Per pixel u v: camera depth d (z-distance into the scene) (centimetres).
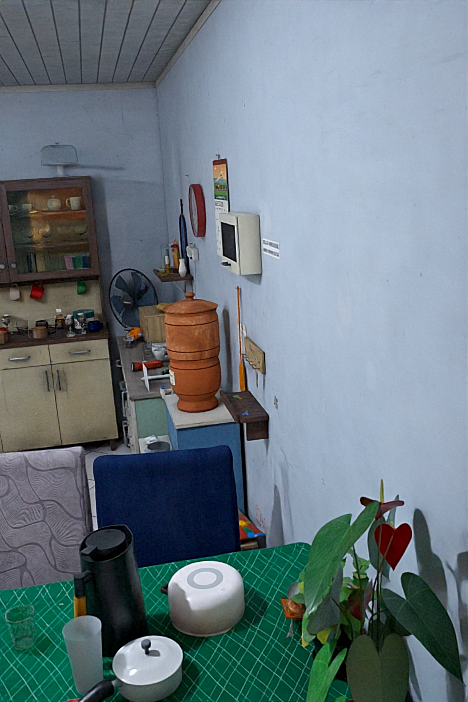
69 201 434.8
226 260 240.3
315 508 193.1
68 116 450.1
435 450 116.9
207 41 271.4
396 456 133.5
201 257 346.7
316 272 169.3
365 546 156.2
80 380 452.2
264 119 201.1
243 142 230.1
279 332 210.9
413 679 137.2
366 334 141.8
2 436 450.4
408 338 122.5
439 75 102.3
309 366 183.8
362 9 126.3
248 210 233.8
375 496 146.7
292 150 177.7
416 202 113.9
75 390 453.2
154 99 459.0
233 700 140.0
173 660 144.5
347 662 103.9
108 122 456.4
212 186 295.2
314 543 112.8
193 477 218.5
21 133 446.6
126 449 475.9
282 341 208.6
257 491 271.5
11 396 445.0
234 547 220.8
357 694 103.2
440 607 104.6
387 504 109.6
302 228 176.6
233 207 257.4
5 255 433.6
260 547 278.0
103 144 459.2
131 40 318.8
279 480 232.5
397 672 104.5
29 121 445.8
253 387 257.4
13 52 330.4
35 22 272.7
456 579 114.5
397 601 101.0
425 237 112.1
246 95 219.0
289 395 207.5
